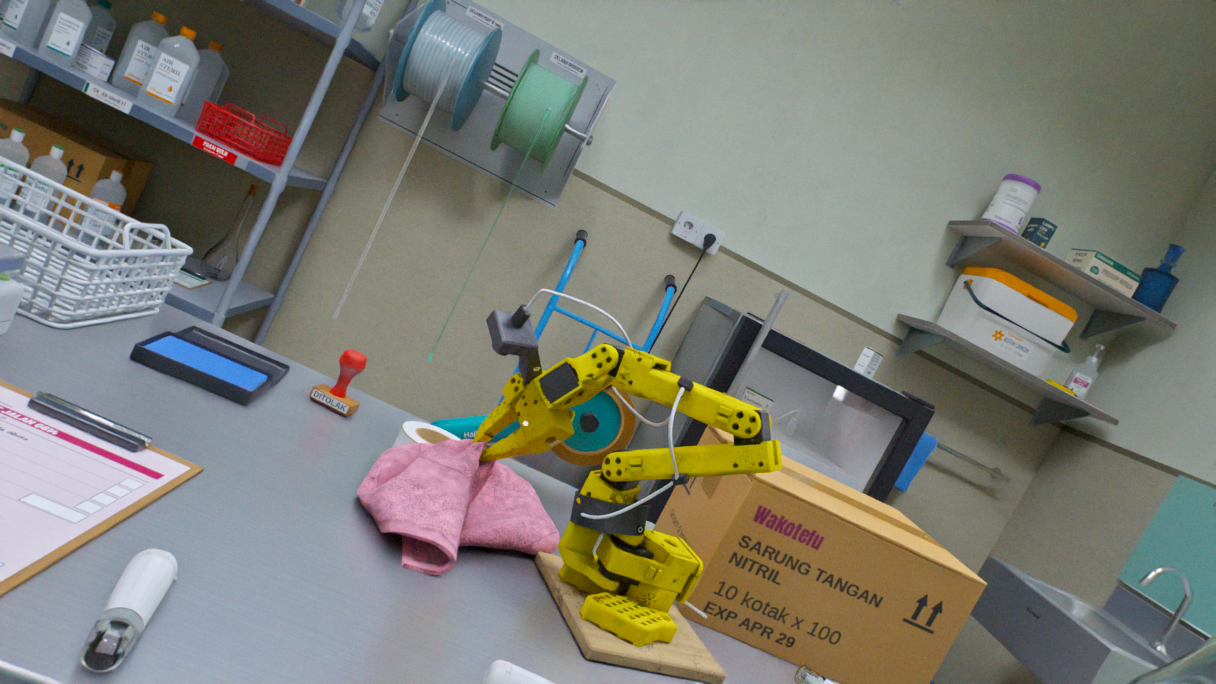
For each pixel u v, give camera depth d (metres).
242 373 0.774
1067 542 2.588
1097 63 2.645
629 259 2.598
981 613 2.192
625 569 0.655
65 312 0.702
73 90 2.359
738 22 2.511
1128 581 2.308
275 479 0.633
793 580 0.774
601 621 0.633
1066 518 2.638
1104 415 2.569
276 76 2.405
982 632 2.754
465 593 0.607
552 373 0.669
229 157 1.973
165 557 0.437
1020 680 2.512
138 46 2.062
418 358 2.584
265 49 2.390
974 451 2.829
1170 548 2.233
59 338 0.688
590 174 2.542
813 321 2.693
